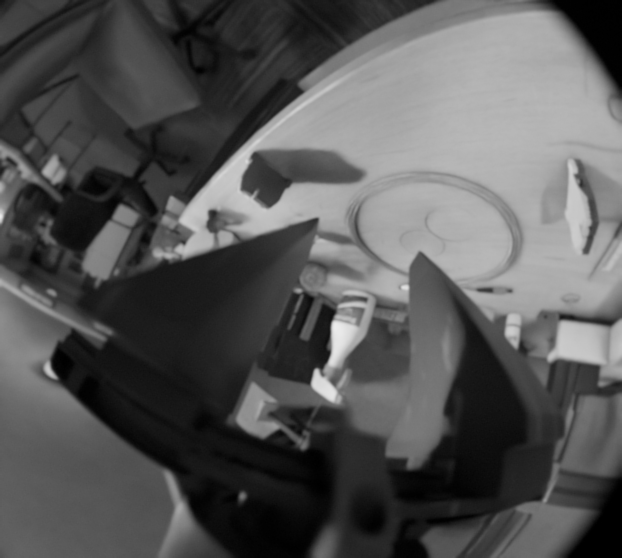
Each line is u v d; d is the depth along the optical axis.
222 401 0.054
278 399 0.893
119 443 1.314
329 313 0.656
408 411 0.062
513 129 0.053
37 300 2.468
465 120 0.071
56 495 0.466
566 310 0.115
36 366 1.364
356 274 0.366
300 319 0.592
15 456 0.440
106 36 0.220
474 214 0.127
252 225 0.352
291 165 0.184
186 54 0.553
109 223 3.223
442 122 0.082
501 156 0.073
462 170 0.102
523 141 0.053
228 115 0.999
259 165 0.184
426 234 0.186
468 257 0.177
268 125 0.168
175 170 1.761
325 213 0.238
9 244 2.318
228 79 0.755
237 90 0.814
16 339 1.393
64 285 4.256
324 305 0.641
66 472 0.680
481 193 0.105
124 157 1.773
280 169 0.195
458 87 0.057
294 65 0.610
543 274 0.115
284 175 0.202
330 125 0.126
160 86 0.420
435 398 0.050
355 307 0.424
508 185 0.085
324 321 0.646
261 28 0.466
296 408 0.713
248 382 1.097
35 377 1.227
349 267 0.352
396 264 0.271
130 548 0.459
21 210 0.986
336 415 0.664
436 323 0.060
